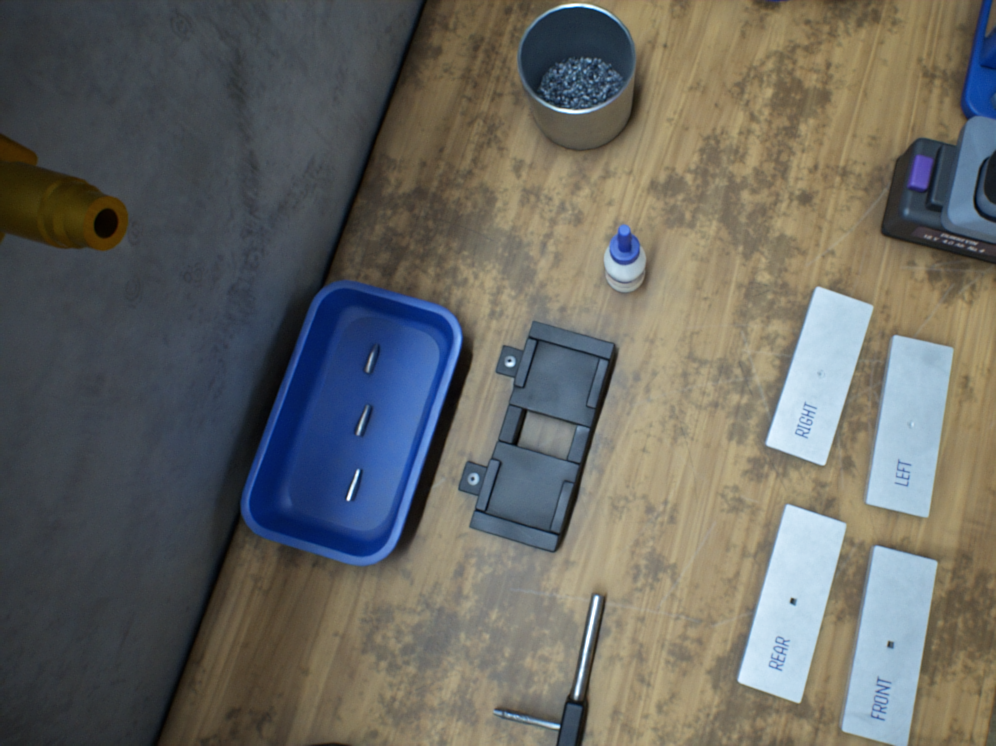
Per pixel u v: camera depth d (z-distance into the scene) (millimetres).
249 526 555
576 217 638
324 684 573
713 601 579
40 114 336
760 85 657
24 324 357
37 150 339
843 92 655
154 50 390
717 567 584
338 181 620
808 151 645
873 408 604
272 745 566
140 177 405
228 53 447
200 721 570
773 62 661
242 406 568
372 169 649
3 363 352
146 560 502
